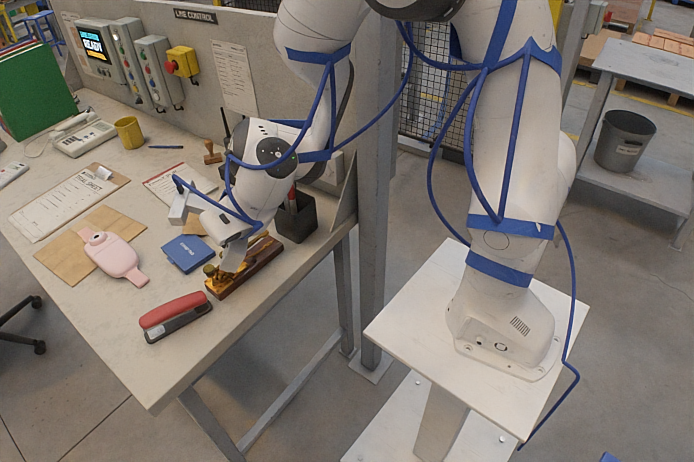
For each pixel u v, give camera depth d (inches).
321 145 27.31
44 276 37.30
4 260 83.96
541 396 26.07
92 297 35.15
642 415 53.22
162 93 49.21
